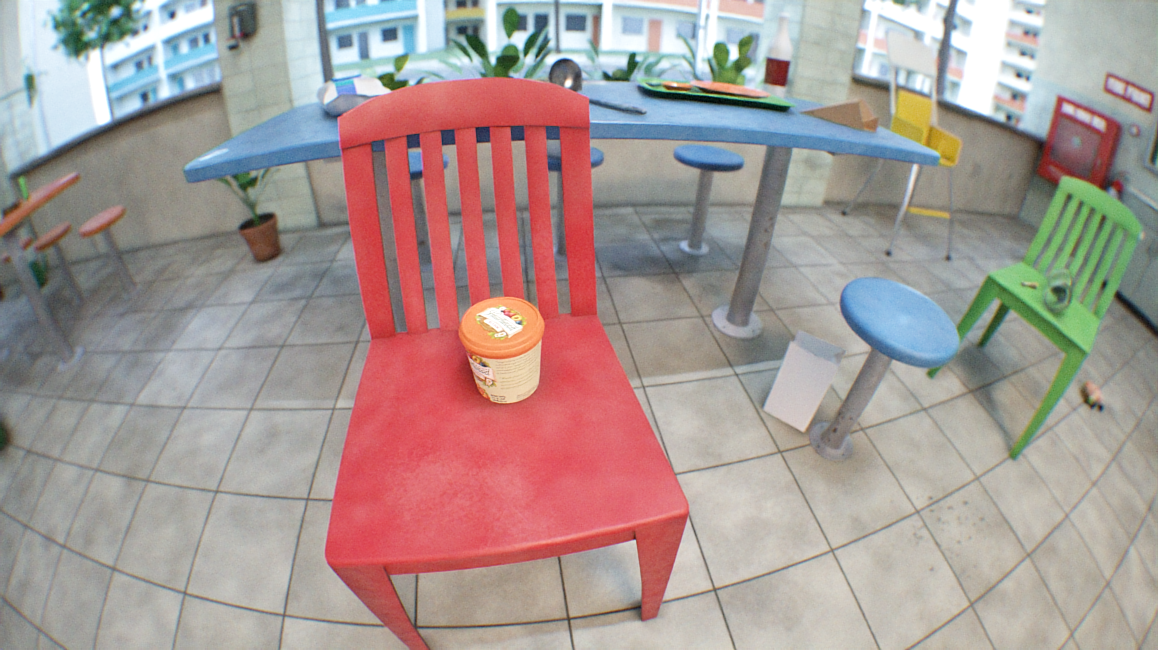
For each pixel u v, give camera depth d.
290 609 0.601
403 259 0.663
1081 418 0.978
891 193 2.663
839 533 0.814
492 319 0.560
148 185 1.674
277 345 1.265
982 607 0.570
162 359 1.126
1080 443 0.884
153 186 1.690
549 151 1.519
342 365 1.218
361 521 0.413
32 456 0.582
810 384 1.008
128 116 1.361
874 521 0.827
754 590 0.723
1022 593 0.555
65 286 1.459
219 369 1.135
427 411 0.562
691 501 0.912
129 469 0.736
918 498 0.860
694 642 0.640
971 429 1.029
